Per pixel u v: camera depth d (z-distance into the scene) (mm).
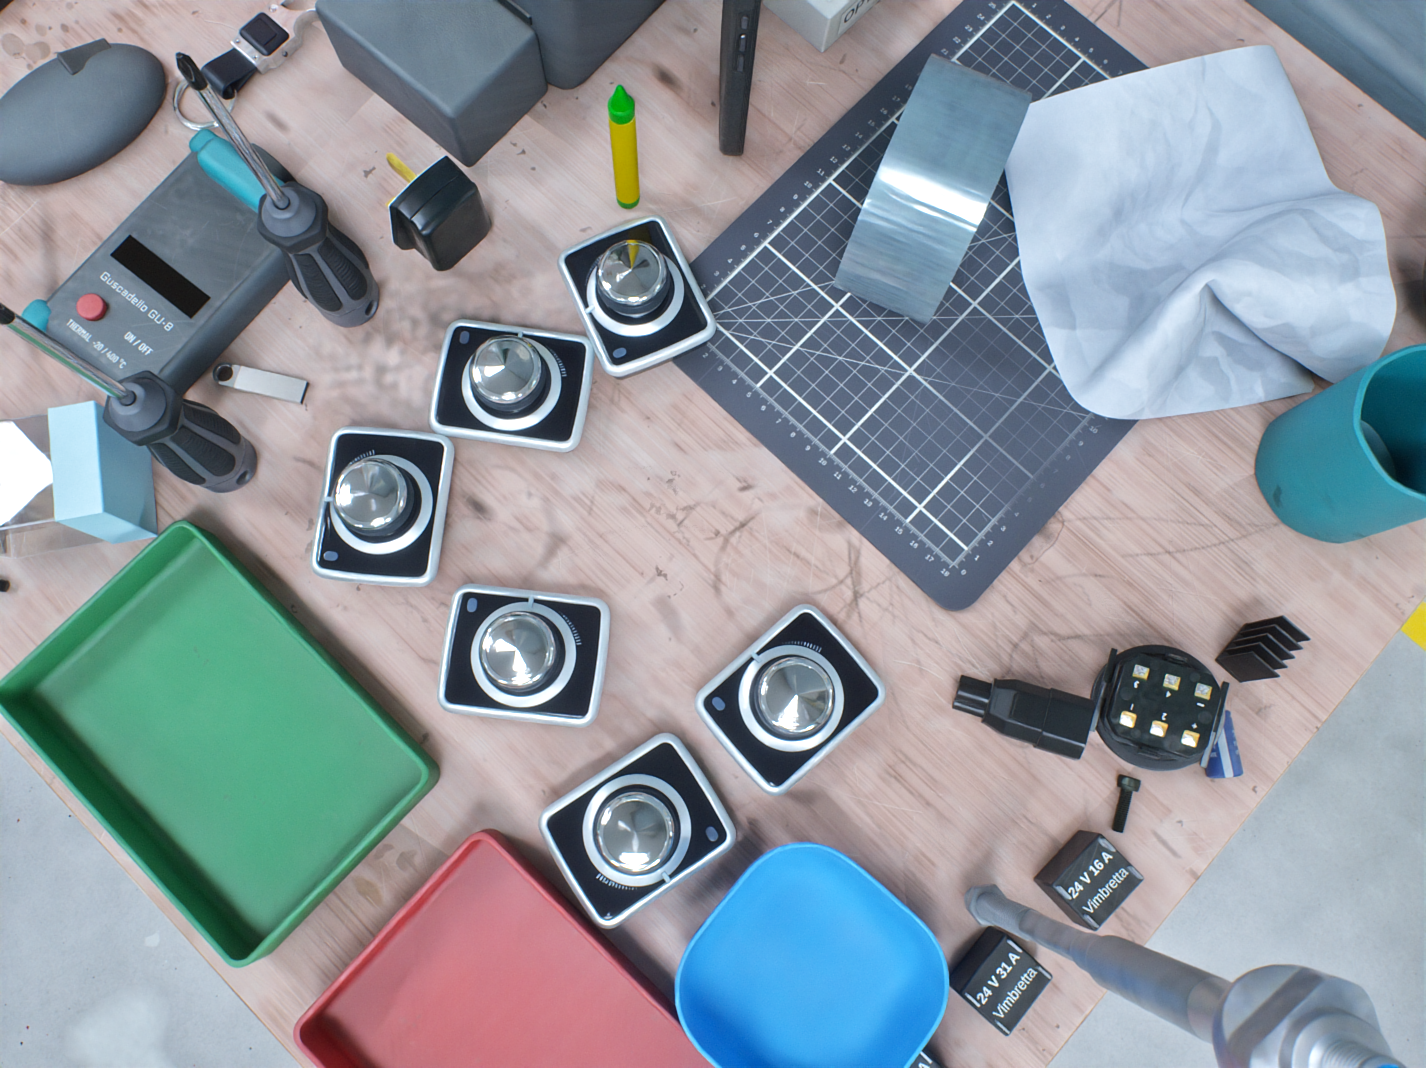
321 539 522
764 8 609
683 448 553
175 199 551
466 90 538
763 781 500
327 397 557
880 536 541
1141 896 510
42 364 558
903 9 611
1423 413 522
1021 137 562
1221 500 552
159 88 583
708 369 558
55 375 557
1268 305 506
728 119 545
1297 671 533
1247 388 560
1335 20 603
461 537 542
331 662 507
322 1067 461
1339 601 541
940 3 612
